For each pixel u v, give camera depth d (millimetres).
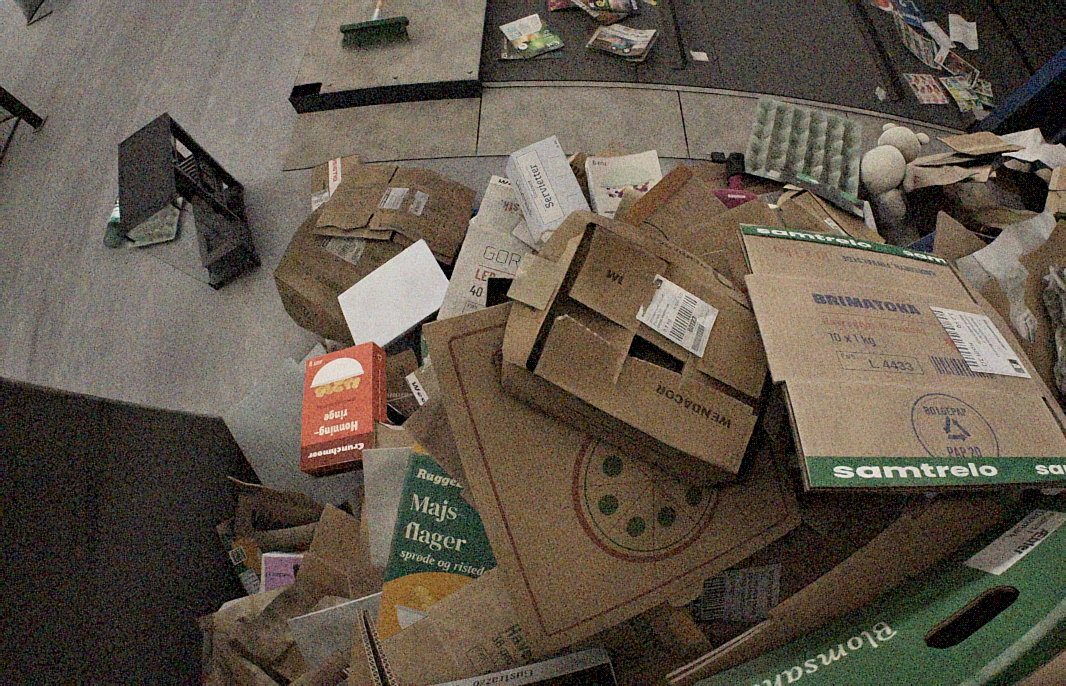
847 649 264
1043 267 578
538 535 403
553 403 407
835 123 1122
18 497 494
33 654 438
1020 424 304
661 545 432
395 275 1334
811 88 1892
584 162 1110
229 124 1822
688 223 586
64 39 2101
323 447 895
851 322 404
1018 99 1505
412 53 1761
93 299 1609
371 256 1420
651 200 583
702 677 307
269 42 1953
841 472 289
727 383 422
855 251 496
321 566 711
